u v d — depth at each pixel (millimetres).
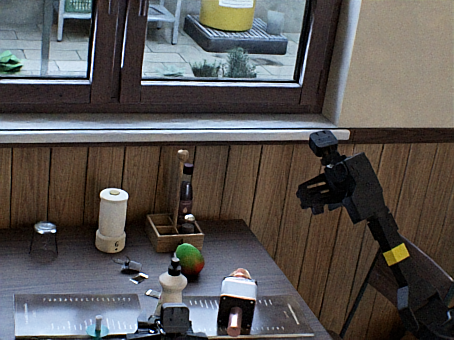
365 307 3032
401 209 2900
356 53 2587
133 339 1509
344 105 2649
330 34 2662
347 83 2620
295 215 2760
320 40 2634
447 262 3080
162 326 1470
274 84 2667
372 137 2710
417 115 2760
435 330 1437
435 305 1504
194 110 2613
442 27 2654
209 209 2640
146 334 1536
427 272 2407
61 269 2214
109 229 2303
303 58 2668
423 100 2744
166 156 2515
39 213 2451
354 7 2560
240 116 2648
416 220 2944
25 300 2044
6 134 2284
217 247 2438
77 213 2493
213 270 2315
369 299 3022
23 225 2449
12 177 2380
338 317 3007
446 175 2907
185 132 2465
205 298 2164
